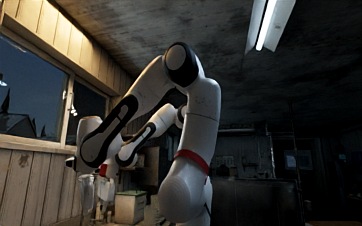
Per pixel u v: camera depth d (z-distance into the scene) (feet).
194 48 5.705
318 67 6.563
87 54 5.155
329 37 5.081
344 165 12.014
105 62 5.953
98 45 5.640
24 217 3.366
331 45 5.400
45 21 3.941
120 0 4.121
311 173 27.122
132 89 2.043
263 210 9.010
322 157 16.322
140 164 6.926
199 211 1.565
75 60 4.718
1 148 3.070
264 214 8.963
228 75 7.305
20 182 3.336
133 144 3.037
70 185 4.416
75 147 5.146
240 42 5.388
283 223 8.686
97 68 5.553
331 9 4.206
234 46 5.569
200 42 5.428
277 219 8.777
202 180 1.542
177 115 3.409
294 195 8.932
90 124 2.240
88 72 5.141
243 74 7.193
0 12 3.121
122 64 6.717
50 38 4.042
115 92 6.490
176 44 1.754
